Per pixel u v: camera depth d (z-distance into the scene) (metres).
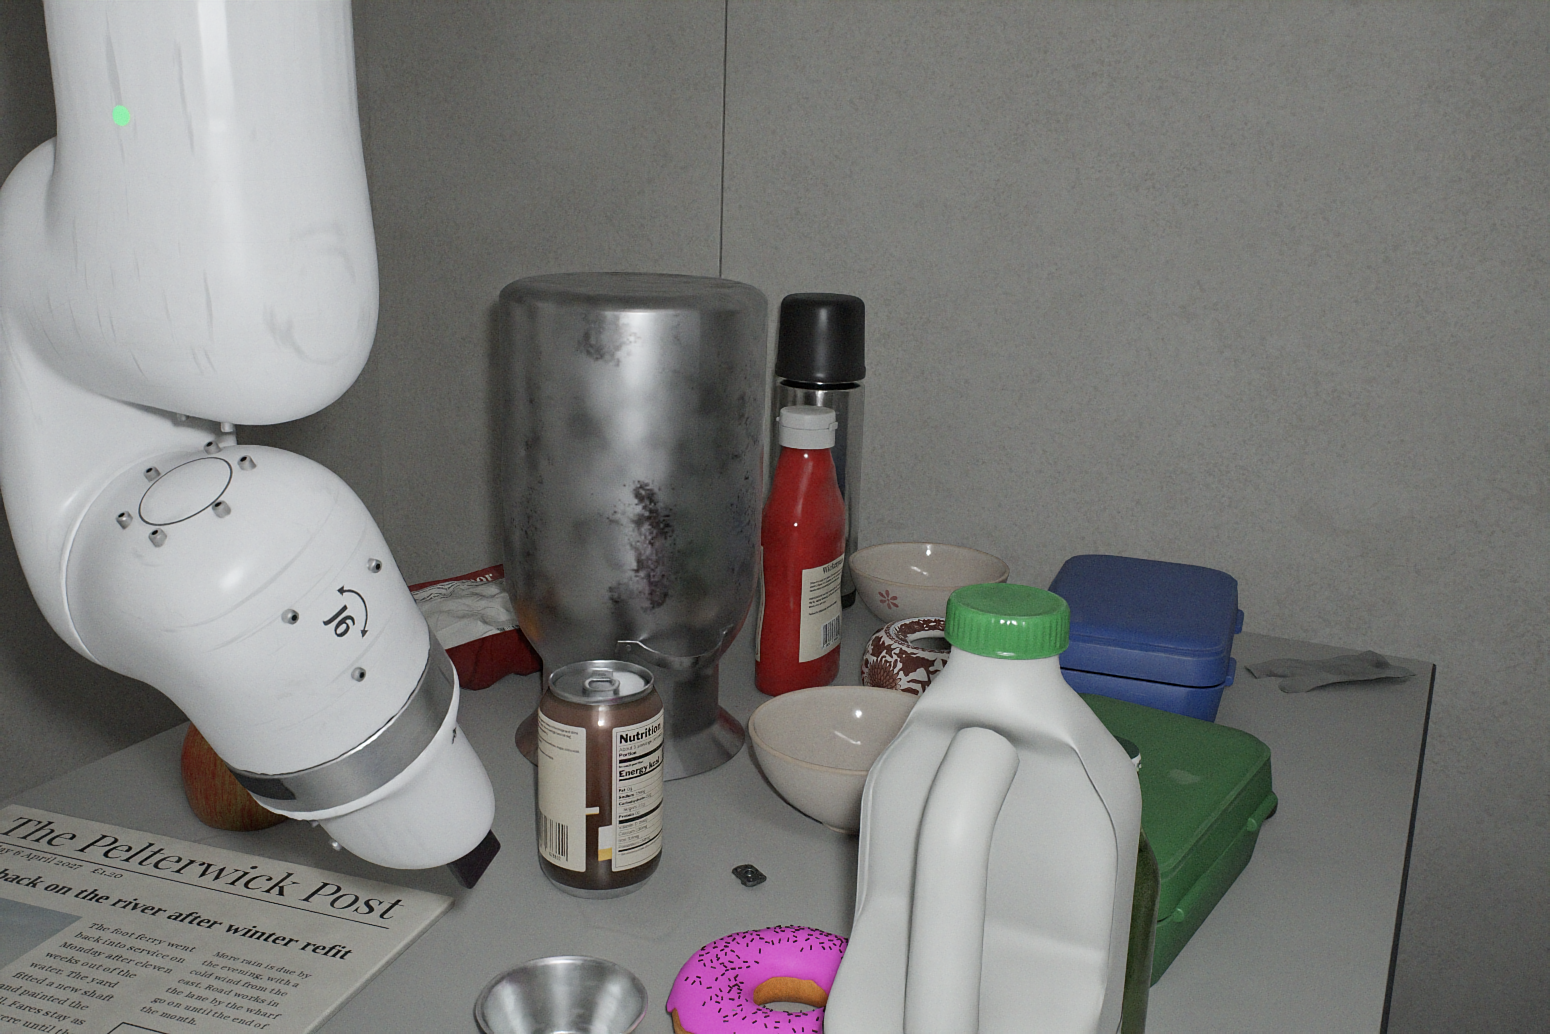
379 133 1.563
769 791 0.914
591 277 0.937
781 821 0.875
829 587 1.065
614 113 1.437
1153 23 1.205
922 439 1.369
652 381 0.848
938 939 0.473
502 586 1.179
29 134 1.208
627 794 0.763
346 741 0.455
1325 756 0.994
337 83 0.404
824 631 1.065
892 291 1.351
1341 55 1.151
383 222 1.585
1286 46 1.166
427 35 1.511
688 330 0.848
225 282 0.390
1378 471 1.203
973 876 0.469
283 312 0.398
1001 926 0.520
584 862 0.768
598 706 0.752
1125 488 1.296
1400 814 0.911
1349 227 1.174
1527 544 1.167
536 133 1.480
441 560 1.649
